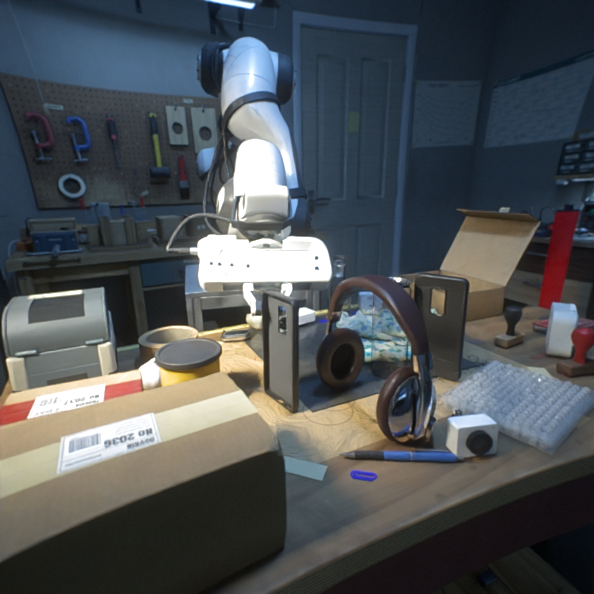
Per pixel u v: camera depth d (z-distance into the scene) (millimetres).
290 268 616
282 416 578
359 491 444
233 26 2340
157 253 1834
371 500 432
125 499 303
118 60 2154
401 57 2827
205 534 339
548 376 677
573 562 1218
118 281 2403
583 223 2440
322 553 377
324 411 588
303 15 2473
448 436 502
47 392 554
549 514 586
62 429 390
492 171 3190
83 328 610
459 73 3053
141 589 324
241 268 606
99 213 2016
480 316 928
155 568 325
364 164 2915
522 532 570
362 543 386
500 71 3066
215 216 636
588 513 619
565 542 1198
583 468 508
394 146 2978
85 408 422
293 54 2500
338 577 379
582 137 2444
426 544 495
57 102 2071
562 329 720
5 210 2110
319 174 2791
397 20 2748
